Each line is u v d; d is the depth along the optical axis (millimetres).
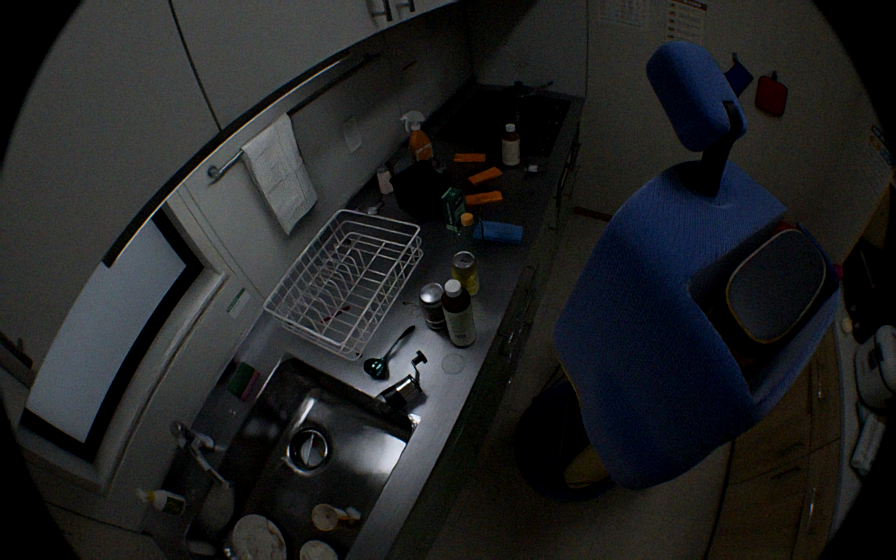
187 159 358
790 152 1133
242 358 925
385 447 930
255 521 776
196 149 366
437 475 850
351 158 1179
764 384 306
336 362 900
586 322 552
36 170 148
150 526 562
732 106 298
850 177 808
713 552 845
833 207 1008
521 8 1388
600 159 1917
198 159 415
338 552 737
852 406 459
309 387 1041
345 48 548
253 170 761
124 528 473
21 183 131
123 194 280
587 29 1333
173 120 315
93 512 384
